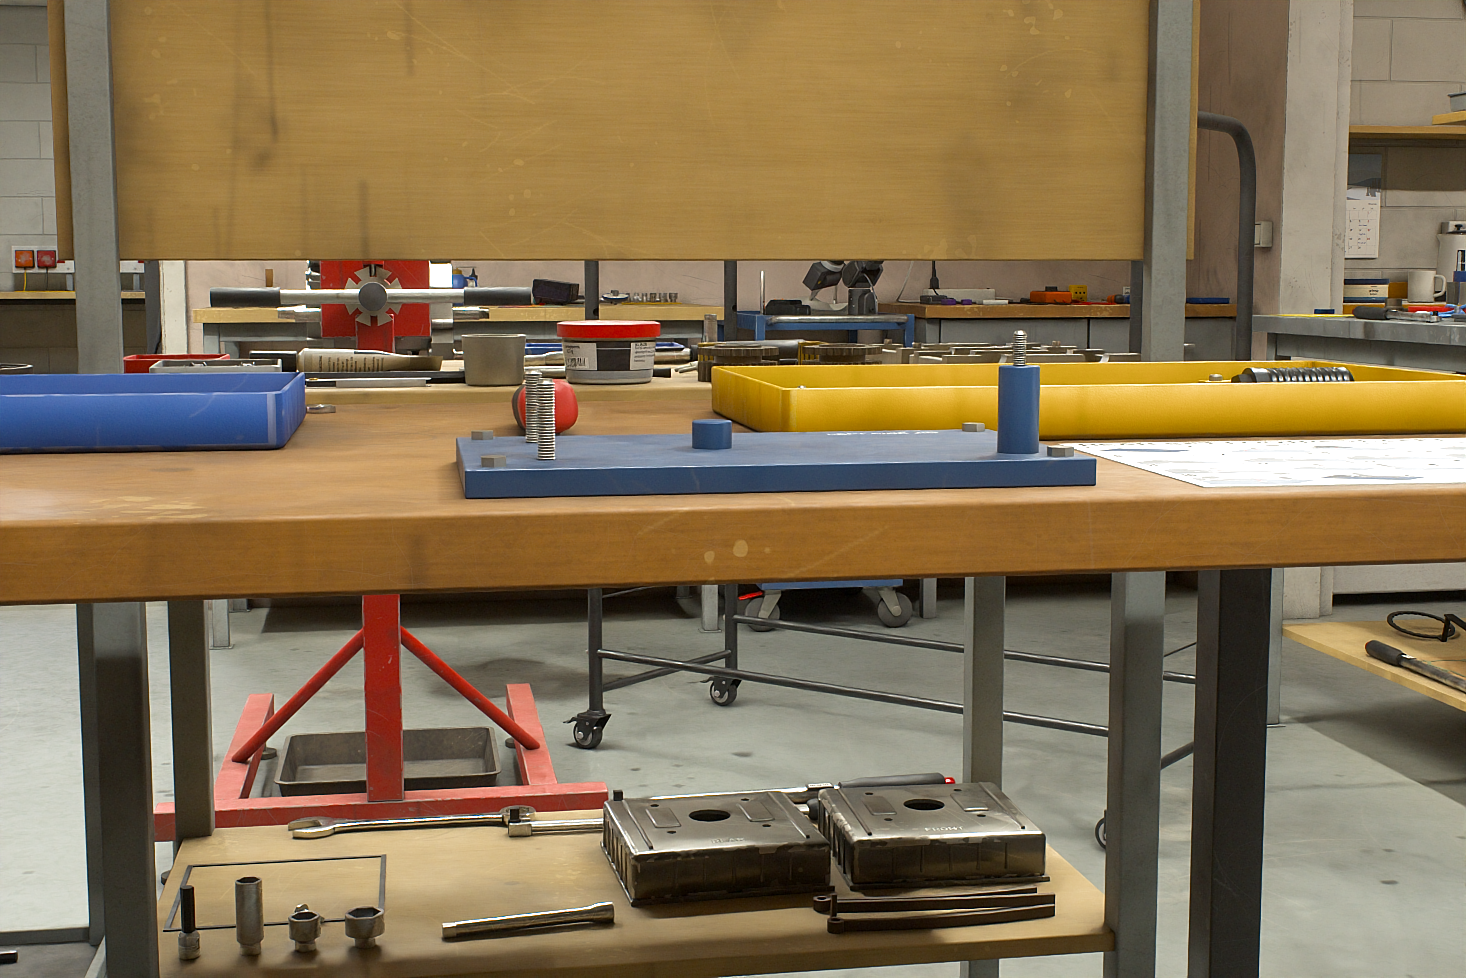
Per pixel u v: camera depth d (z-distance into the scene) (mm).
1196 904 1383
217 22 1381
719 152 1455
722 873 1691
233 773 3221
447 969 1523
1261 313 5321
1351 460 882
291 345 5452
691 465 753
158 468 858
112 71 1370
